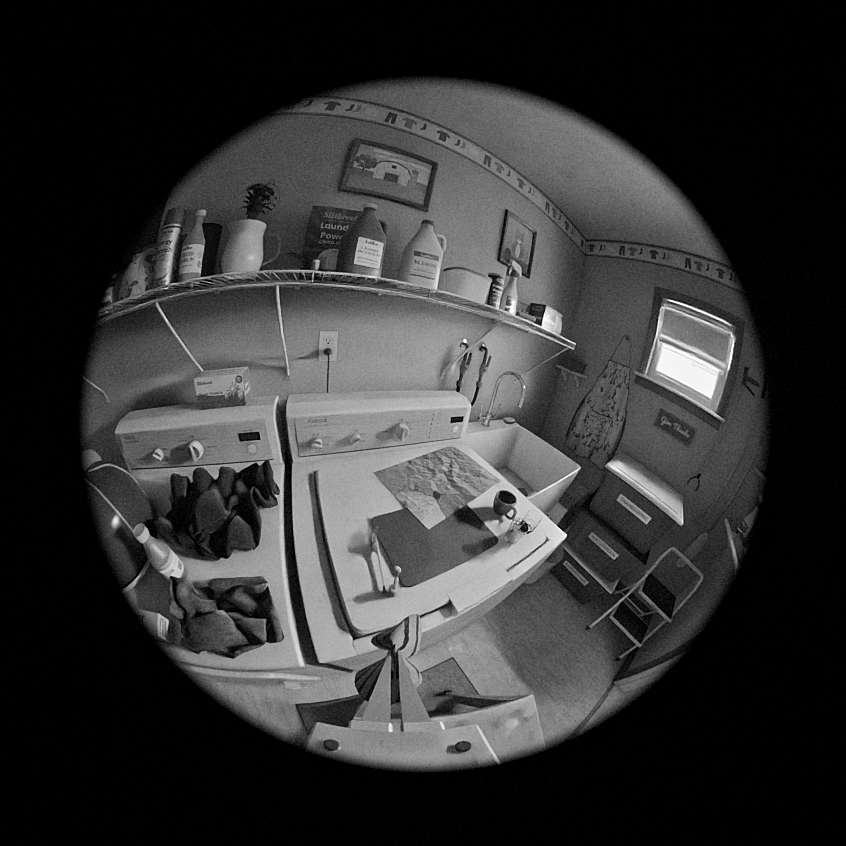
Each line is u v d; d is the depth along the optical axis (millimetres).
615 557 816
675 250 466
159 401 441
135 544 128
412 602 320
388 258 677
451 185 584
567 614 899
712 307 383
